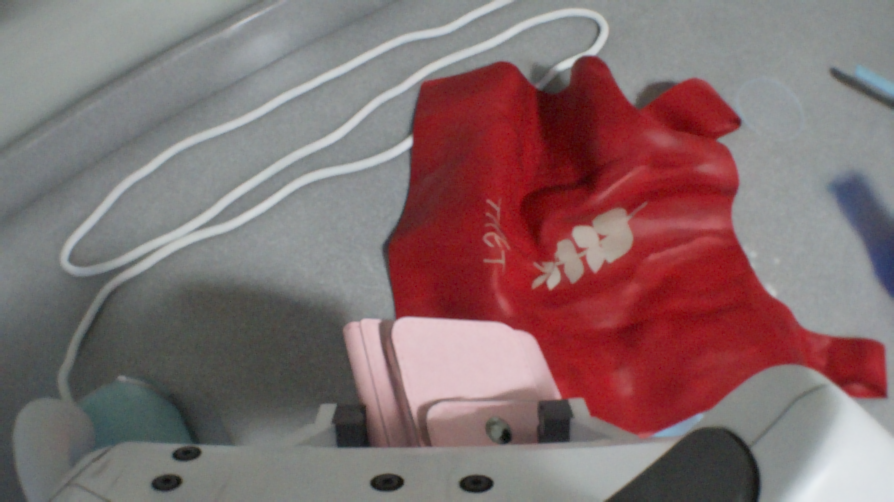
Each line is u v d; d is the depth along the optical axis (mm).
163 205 532
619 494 83
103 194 535
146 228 524
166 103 545
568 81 580
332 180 541
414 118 563
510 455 188
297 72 579
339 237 524
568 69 584
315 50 588
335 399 479
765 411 75
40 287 504
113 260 507
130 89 508
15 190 508
